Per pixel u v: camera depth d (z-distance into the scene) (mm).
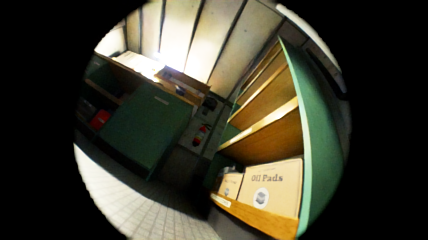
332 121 383
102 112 905
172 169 1373
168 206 473
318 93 452
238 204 333
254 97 771
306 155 207
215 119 1932
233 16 1075
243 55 1453
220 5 1001
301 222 134
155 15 1254
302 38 956
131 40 1690
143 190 509
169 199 610
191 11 1140
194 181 1096
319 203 151
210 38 1401
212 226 421
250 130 563
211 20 1190
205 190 699
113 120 821
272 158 687
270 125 443
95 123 839
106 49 1395
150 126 934
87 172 264
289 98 652
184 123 1222
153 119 969
